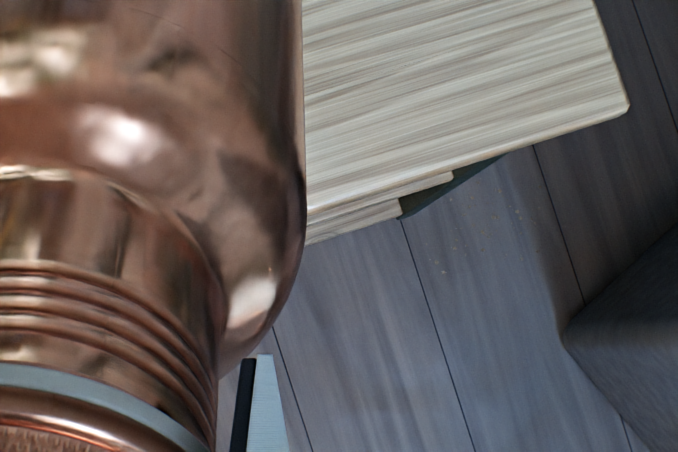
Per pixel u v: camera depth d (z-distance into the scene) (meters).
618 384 1.439
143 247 0.175
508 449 1.540
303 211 0.207
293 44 0.230
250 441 0.141
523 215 1.568
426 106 0.751
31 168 0.178
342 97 0.748
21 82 0.180
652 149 1.590
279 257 0.200
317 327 1.533
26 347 0.153
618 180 1.582
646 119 1.593
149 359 0.161
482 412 1.541
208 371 0.177
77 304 0.161
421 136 0.750
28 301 0.159
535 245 1.566
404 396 1.535
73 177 0.178
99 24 0.186
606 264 1.571
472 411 1.540
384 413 1.531
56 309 0.159
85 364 0.154
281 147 0.199
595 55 0.763
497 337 1.551
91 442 0.141
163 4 0.196
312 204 0.740
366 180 0.744
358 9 0.753
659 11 1.607
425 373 1.540
